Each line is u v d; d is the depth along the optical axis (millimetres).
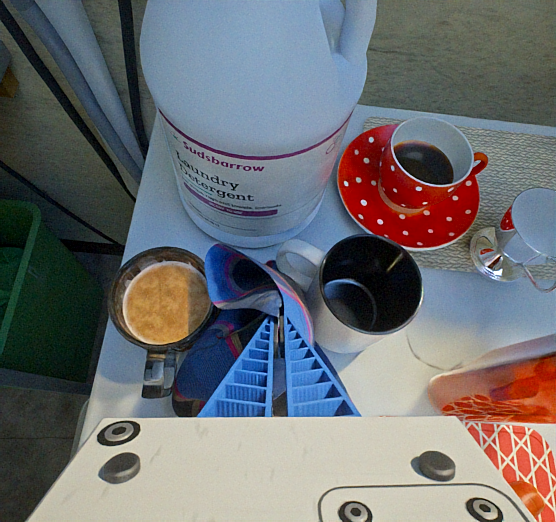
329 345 359
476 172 404
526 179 463
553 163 475
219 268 310
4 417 1208
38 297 920
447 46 558
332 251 309
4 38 599
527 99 636
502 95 632
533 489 321
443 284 411
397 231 410
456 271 417
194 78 220
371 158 442
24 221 952
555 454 358
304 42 209
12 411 1216
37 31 444
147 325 304
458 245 423
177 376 289
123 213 1118
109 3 534
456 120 494
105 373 353
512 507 61
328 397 130
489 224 436
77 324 1156
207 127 238
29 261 847
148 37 234
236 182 286
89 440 77
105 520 59
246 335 275
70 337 1114
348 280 396
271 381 130
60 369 1065
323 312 307
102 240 1315
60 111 741
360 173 433
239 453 73
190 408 305
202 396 277
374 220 412
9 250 955
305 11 203
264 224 350
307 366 147
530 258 350
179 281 319
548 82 603
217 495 64
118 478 66
